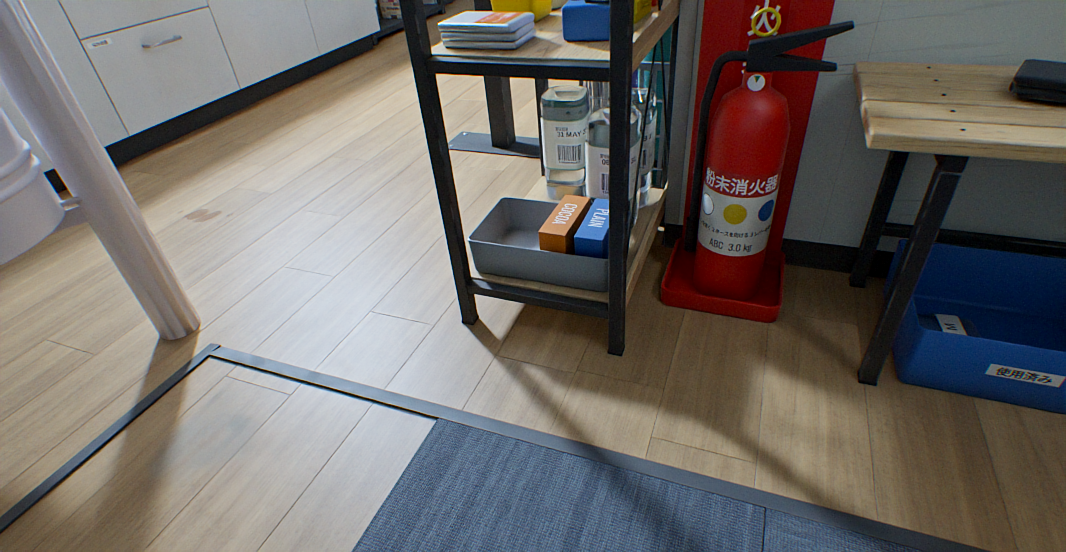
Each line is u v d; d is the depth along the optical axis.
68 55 1.627
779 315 1.051
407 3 0.751
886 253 1.093
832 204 1.078
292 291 1.217
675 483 0.777
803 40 0.823
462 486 0.794
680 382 0.933
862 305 1.058
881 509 0.732
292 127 2.059
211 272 1.301
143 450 0.892
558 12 0.984
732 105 0.886
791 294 1.098
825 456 0.801
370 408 0.931
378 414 0.919
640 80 1.214
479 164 1.688
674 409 0.888
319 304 1.173
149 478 0.847
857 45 0.914
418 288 1.196
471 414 0.904
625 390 0.926
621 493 0.769
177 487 0.830
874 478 0.769
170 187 1.700
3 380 1.046
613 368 0.968
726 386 0.919
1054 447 0.789
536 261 0.983
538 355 1.007
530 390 0.940
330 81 2.515
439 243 1.338
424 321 1.105
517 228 1.162
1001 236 0.969
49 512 0.810
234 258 1.343
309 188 1.630
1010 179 0.947
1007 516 0.714
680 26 0.990
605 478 0.790
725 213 0.972
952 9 0.845
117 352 1.090
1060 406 0.823
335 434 0.891
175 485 0.834
